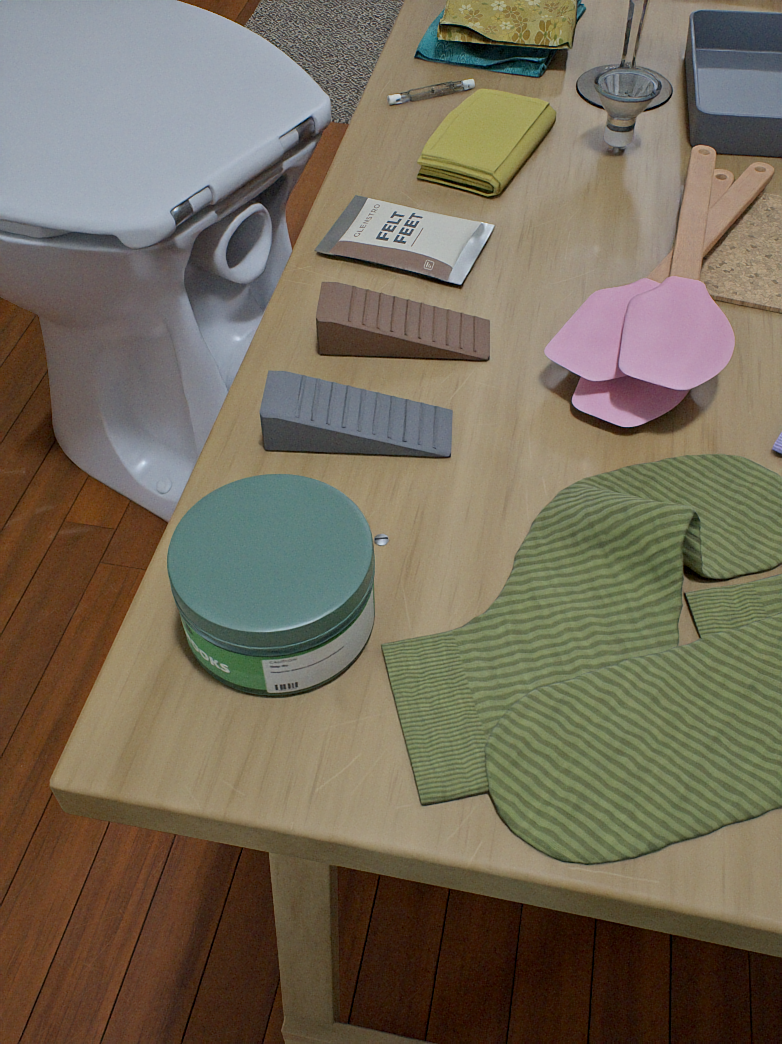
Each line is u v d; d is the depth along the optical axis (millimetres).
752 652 497
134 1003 1100
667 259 676
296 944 787
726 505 565
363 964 1124
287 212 2081
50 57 1270
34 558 1496
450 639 508
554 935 1143
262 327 675
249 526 488
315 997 839
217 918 1156
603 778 457
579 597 524
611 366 604
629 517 521
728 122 787
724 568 536
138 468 1532
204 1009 1095
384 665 503
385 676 499
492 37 884
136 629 518
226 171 1124
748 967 1122
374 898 1174
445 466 591
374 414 596
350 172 798
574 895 437
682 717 477
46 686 1355
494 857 440
